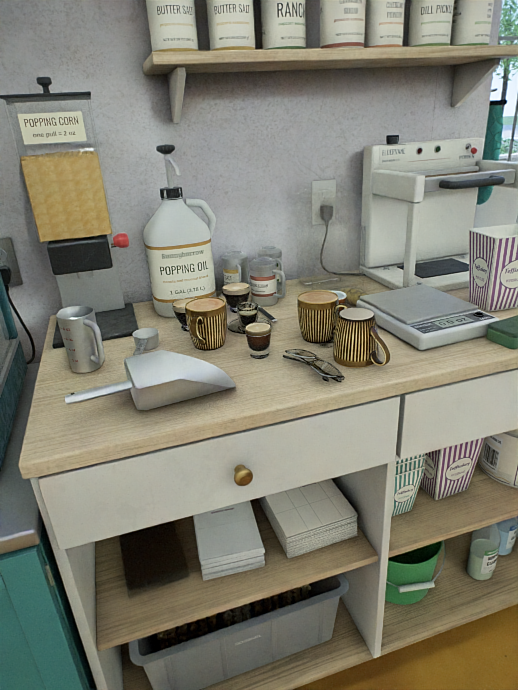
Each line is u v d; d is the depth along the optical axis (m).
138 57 1.070
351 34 1.031
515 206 1.693
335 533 1.056
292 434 0.798
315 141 1.261
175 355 0.853
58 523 0.727
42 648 0.802
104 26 1.030
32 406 0.809
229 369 0.892
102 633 0.906
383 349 0.836
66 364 0.948
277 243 1.338
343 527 1.057
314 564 1.020
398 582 1.242
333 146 1.281
